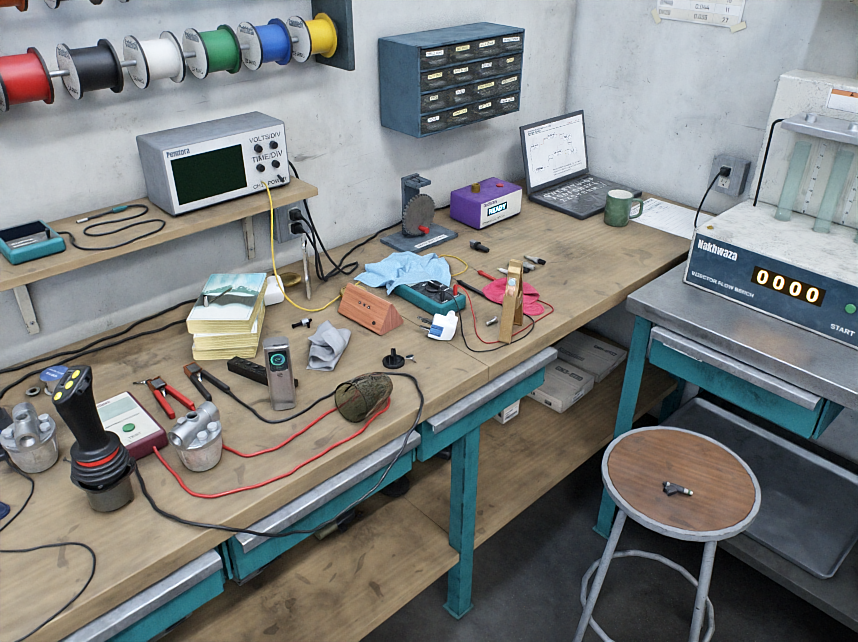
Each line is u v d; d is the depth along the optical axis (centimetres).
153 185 151.1
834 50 188.4
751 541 193.0
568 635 197.9
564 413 239.5
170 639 166.4
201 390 143.9
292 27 161.2
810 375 153.5
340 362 155.3
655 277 196.8
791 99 180.0
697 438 170.7
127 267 164.6
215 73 161.1
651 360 185.5
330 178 195.9
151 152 145.2
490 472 215.0
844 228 180.6
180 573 113.2
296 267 194.0
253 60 154.5
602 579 169.6
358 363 155.1
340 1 162.5
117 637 111.5
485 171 241.1
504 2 216.1
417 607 205.2
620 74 237.2
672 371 181.8
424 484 210.4
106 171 152.7
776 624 201.4
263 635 167.5
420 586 180.9
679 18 215.6
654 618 202.8
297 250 197.7
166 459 128.6
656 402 248.8
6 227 143.2
